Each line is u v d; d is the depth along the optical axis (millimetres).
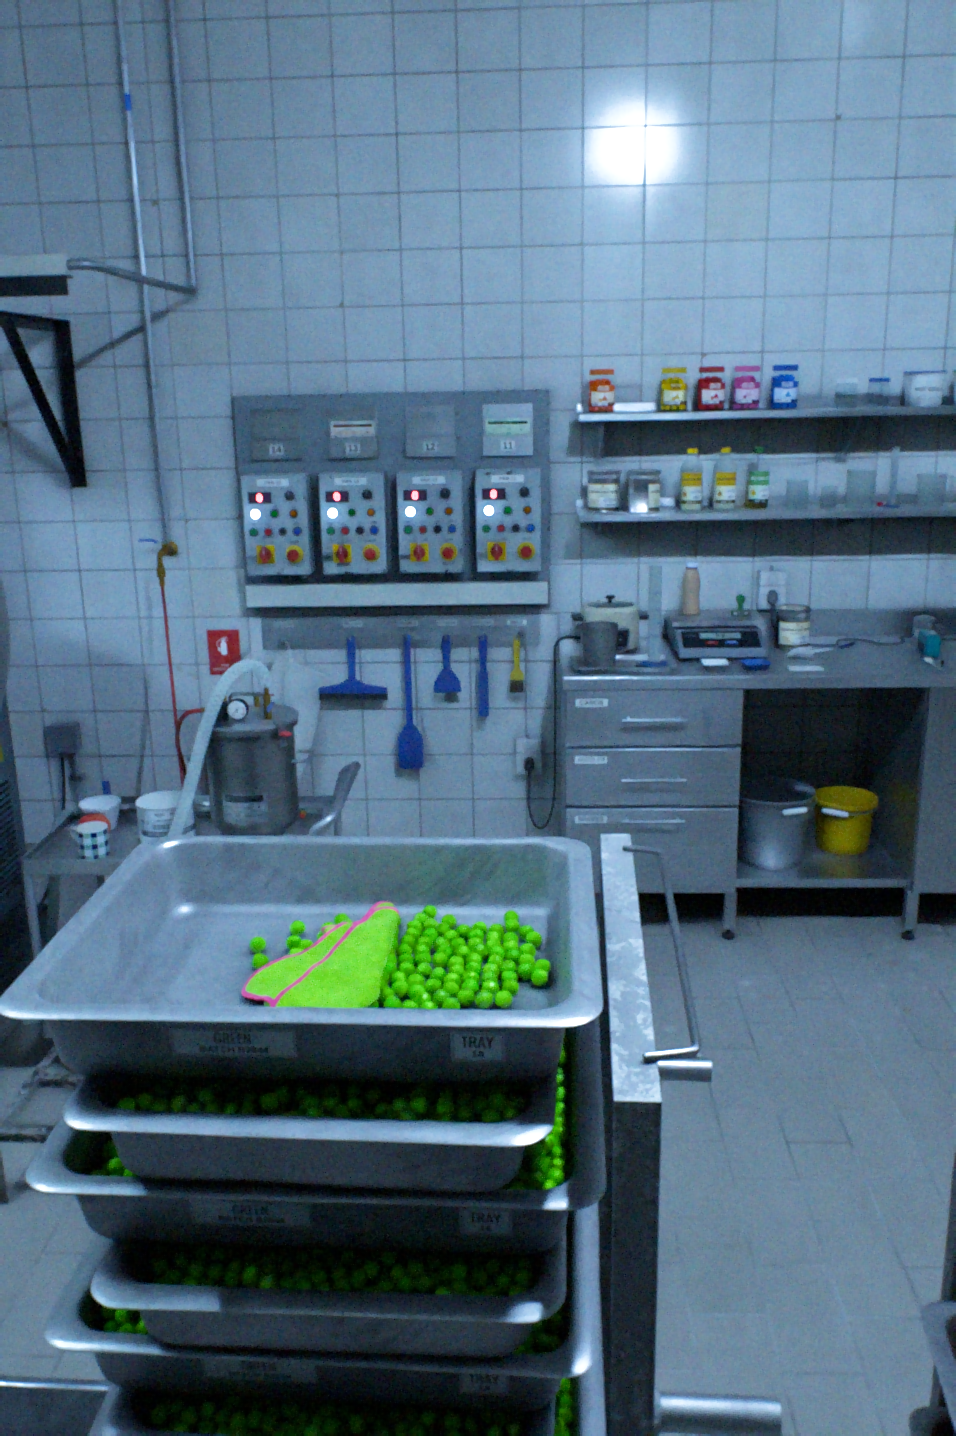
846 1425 2091
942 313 3917
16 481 4210
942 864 3800
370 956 1314
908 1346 2259
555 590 4223
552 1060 1124
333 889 1508
